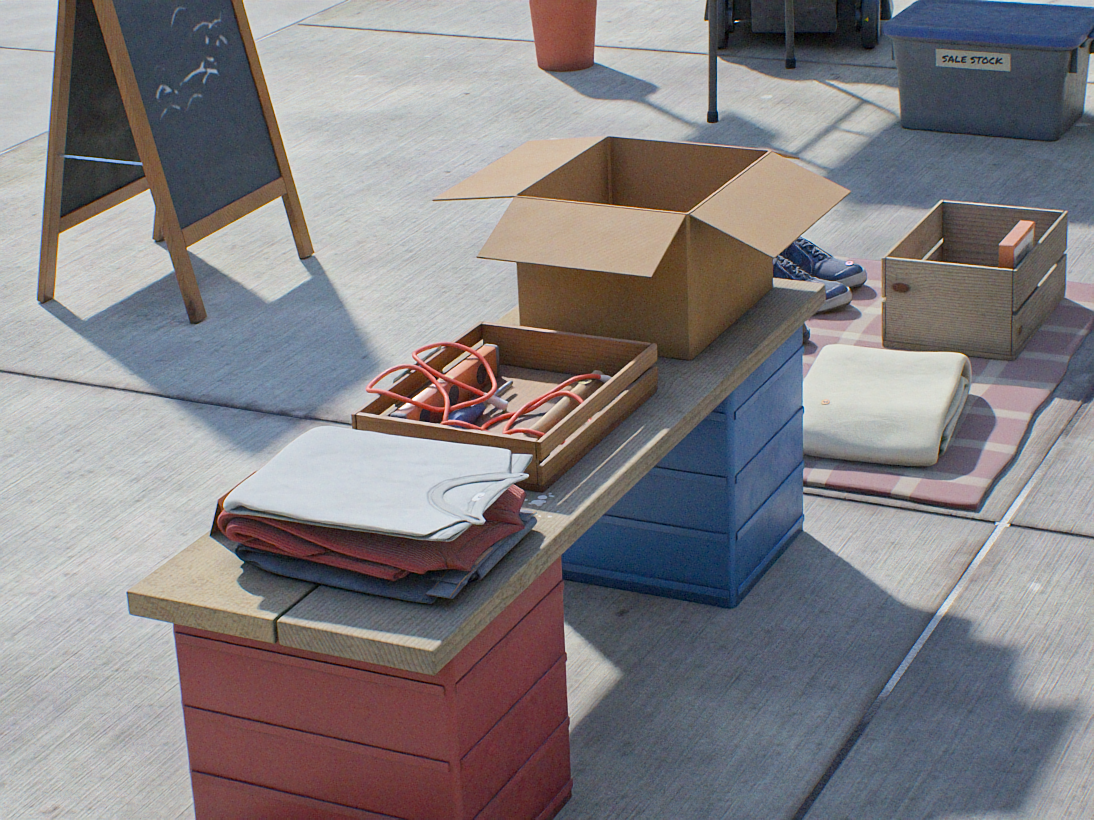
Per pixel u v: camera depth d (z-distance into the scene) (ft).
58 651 12.698
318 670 10.100
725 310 12.653
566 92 22.791
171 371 16.436
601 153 13.336
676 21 25.268
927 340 16.072
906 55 20.812
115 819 11.124
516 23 25.496
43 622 13.018
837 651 12.328
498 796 10.359
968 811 10.873
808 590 12.979
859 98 22.150
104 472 14.877
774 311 12.937
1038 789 11.018
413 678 9.900
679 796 11.101
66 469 14.946
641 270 11.766
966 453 14.494
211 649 10.336
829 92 22.388
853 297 17.155
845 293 16.821
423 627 9.713
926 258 16.868
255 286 17.997
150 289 18.039
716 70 21.459
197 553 10.448
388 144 21.403
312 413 15.623
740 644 12.445
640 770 11.330
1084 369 15.750
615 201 13.510
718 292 12.527
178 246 17.146
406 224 19.235
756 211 12.285
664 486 12.714
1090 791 10.982
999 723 11.585
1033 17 20.859
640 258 11.835
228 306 17.611
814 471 14.346
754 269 12.968
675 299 12.220
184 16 17.458
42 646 12.758
